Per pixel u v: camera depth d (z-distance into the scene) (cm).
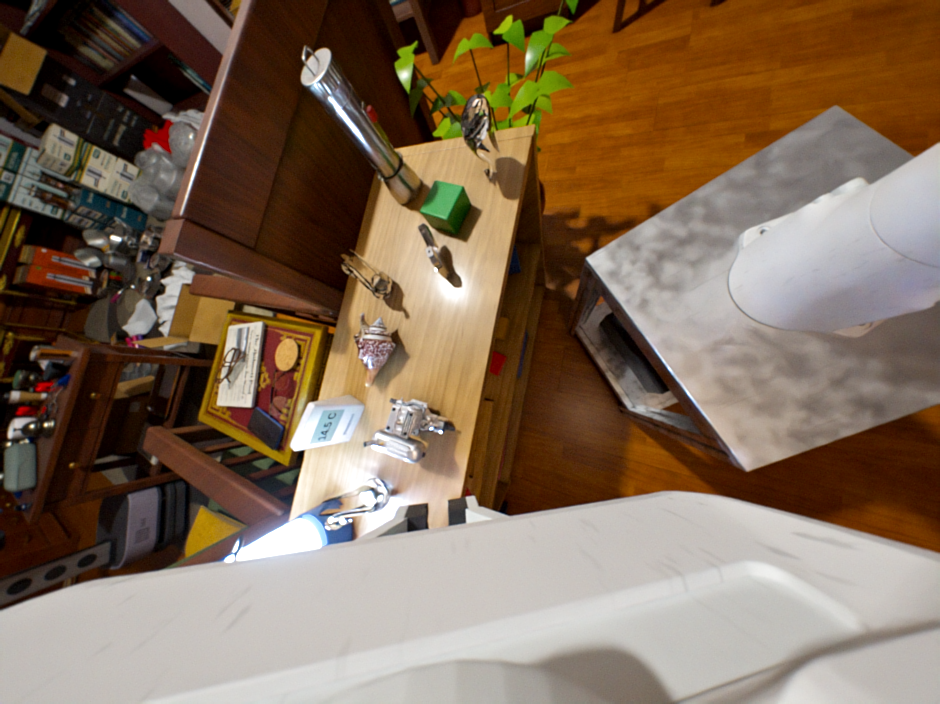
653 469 78.6
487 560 5.4
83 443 119.7
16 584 107.5
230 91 30.5
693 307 34.3
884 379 27.3
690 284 34.8
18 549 184.4
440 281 38.3
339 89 27.3
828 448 66.2
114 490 130.8
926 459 60.3
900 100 71.0
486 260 36.1
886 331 27.7
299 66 37.0
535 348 96.7
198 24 185.5
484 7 110.7
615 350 73.8
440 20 142.8
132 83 224.5
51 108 195.8
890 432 62.9
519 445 93.6
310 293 44.9
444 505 33.0
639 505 7.6
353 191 52.6
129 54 197.1
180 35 180.7
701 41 92.0
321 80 25.8
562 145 105.1
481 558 5.5
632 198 92.4
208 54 195.4
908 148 69.1
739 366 31.7
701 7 93.8
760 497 69.3
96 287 252.8
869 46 75.1
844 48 77.1
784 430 29.4
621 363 72.8
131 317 219.6
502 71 121.8
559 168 104.1
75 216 223.1
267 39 33.0
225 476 57.6
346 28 44.5
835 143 31.6
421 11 118.3
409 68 44.4
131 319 219.4
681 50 94.0
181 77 229.0
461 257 37.6
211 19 180.8
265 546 28.8
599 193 96.8
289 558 6.0
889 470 62.0
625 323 40.1
